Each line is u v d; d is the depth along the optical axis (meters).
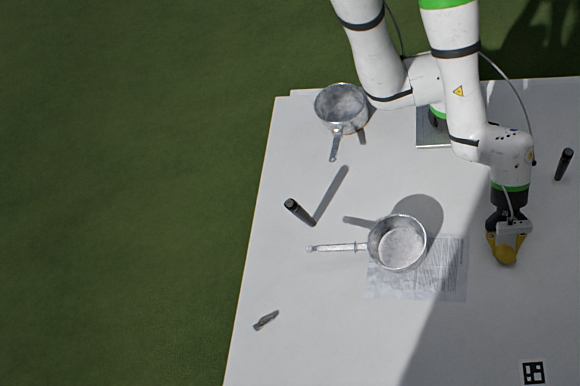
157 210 2.107
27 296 1.935
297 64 2.491
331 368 0.997
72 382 1.777
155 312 1.894
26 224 2.087
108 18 2.678
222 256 2.000
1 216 2.108
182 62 2.513
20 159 2.247
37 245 2.039
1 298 1.933
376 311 1.051
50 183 2.182
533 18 2.615
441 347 1.012
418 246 1.114
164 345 1.834
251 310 1.057
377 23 0.794
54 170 2.214
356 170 1.221
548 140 1.252
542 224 1.140
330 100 1.288
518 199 0.940
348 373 0.991
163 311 1.896
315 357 1.008
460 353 1.006
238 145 2.260
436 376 0.985
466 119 0.894
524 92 1.328
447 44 0.776
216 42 2.576
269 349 1.017
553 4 2.662
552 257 1.101
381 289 1.073
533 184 1.192
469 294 1.064
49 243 2.042
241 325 1.042
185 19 2.663
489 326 1.031
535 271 1.086
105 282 1.956
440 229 1.139
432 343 1.016
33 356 1.824
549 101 1.312
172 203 2.122
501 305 1.051
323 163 1.232
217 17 2.665
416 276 1.086
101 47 2.575
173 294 1.927
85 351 1.829
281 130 1.284
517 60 2.475
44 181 2.188
